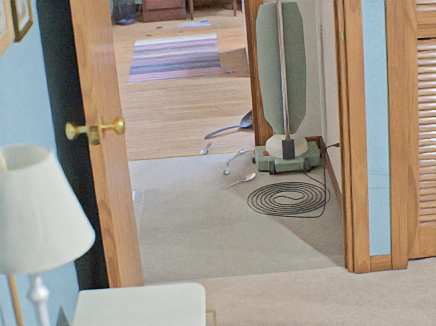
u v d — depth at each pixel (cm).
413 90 356.0
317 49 485.6
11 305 204.0
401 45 343.2
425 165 367.4
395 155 358.6
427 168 368.9
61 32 299.5
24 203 158.4
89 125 264.8
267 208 440.8
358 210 366.3
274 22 451.8
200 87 620.8
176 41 733.0
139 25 796.0
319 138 501.9
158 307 244.4
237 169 487.2
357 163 359.3
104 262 353.3
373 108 353.3
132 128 557.8
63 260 161.4
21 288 215.2
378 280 370.5
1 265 159.1
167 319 238.5
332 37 414.2
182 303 245.3
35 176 159.3
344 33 342.6
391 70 346.5
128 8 811.4
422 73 355.4
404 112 352.5
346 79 348.9
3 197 158.0
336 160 442.2
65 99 297.8
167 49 713.5
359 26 340.3
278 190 457.8
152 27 785.3
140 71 664.9
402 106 351.6
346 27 340.3
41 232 159.5
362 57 344.5
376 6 339.3
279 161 473.6
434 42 351.1
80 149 319.9
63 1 307.5
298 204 442.1
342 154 363.7
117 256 279.8
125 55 710.4
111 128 270.8
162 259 402.1
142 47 725.5
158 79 644.1
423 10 345.2
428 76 354.9
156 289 253.2
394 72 346.8
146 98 608.6
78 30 255.0
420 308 348.1
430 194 373.2
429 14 345.6
